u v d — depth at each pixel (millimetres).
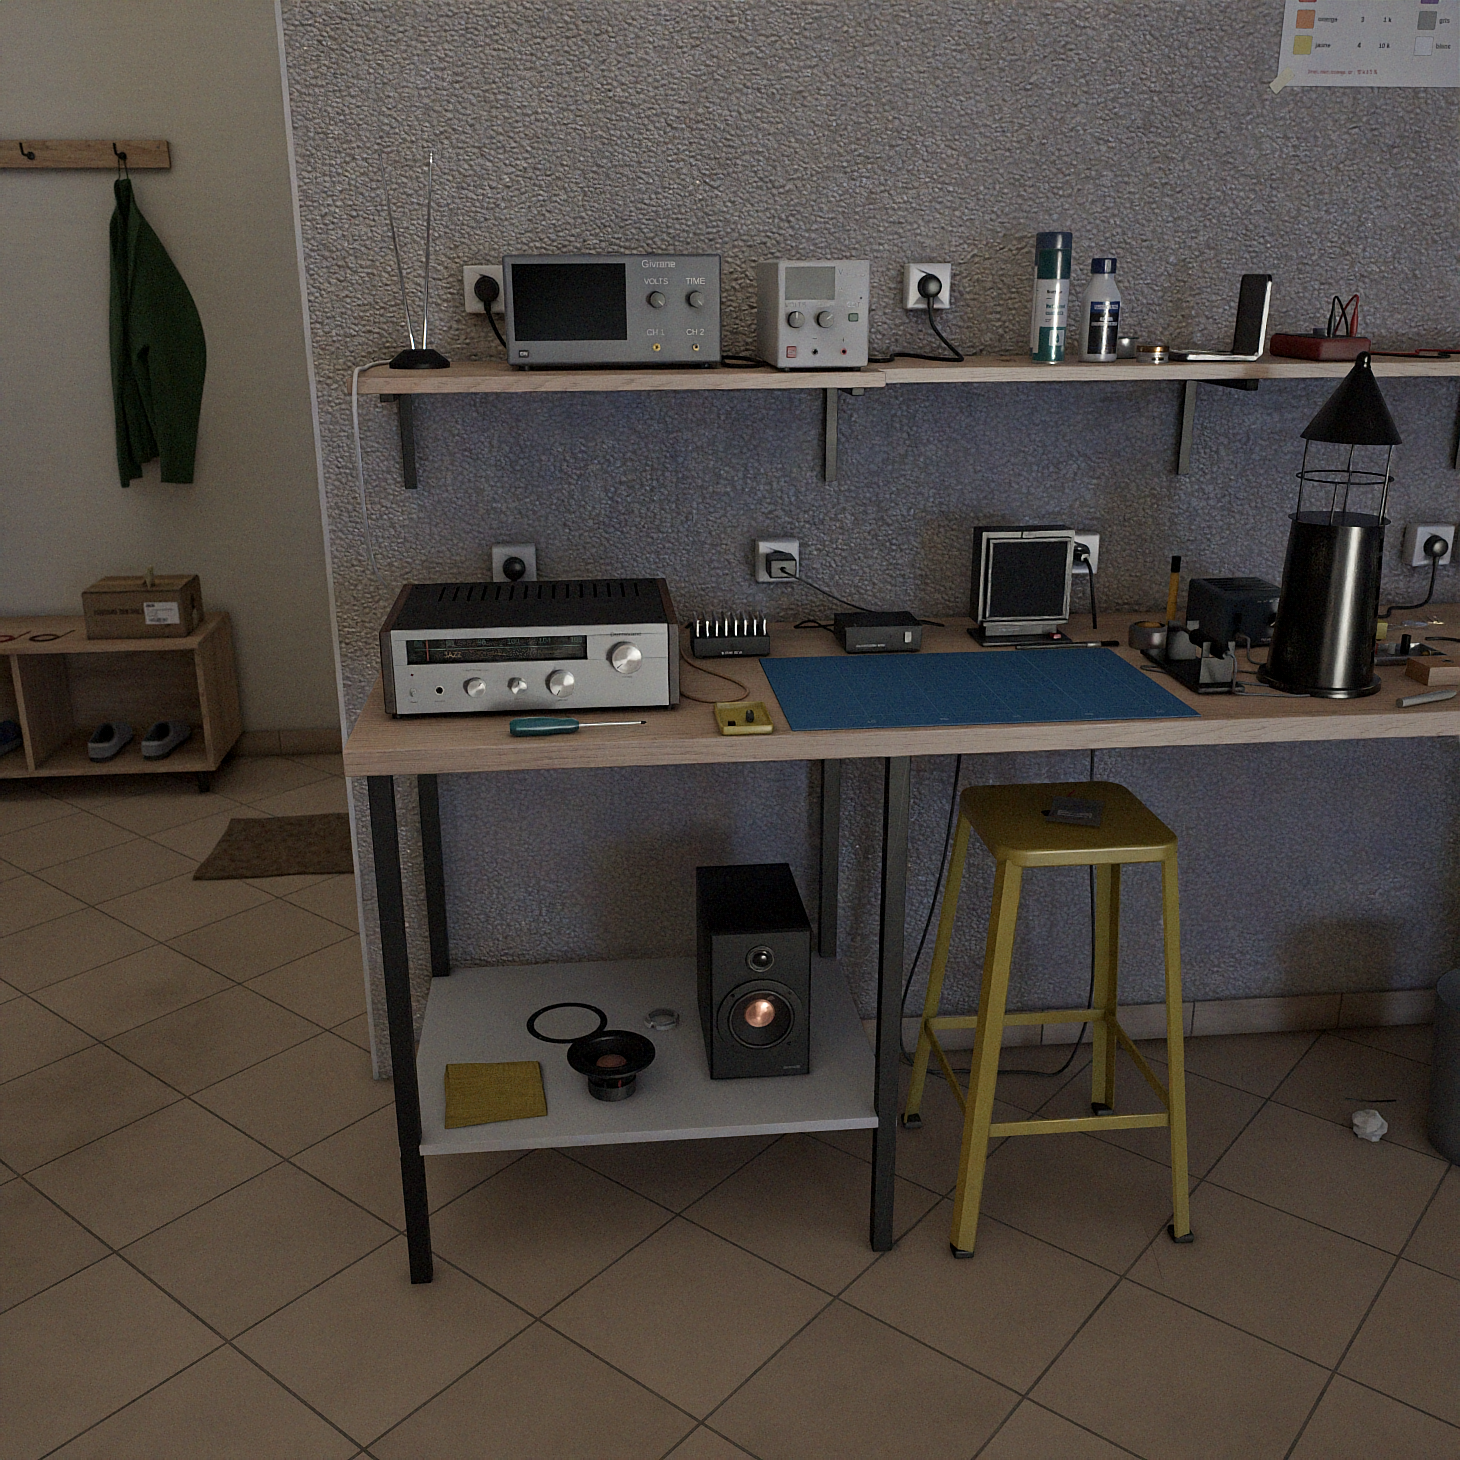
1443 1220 2271
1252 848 2707
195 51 3841
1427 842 2740
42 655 4115
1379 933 2793
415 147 2186
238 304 4049
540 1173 2399
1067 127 2271
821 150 2245
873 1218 2189
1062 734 1912
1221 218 2339
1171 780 2646
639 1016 2417
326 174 2185
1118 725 1916
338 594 2386
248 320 4065
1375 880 2755
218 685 4151
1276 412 2449
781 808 2586
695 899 2625
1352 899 2763
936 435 2403
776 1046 2208
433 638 1908
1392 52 2283
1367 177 2341
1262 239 2356
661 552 2418
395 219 2215
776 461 2390
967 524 2456
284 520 4248
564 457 2353
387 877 1933
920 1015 2746
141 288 3914
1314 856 2725
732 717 1938
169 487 4186
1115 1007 2458
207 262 4007
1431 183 2355
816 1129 2125
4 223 3925
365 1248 2218
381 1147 2471
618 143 2213
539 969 2579
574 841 2566
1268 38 2259
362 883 2550
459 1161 2432
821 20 2187
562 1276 2154
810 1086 2209
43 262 3965
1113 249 2337
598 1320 2064
